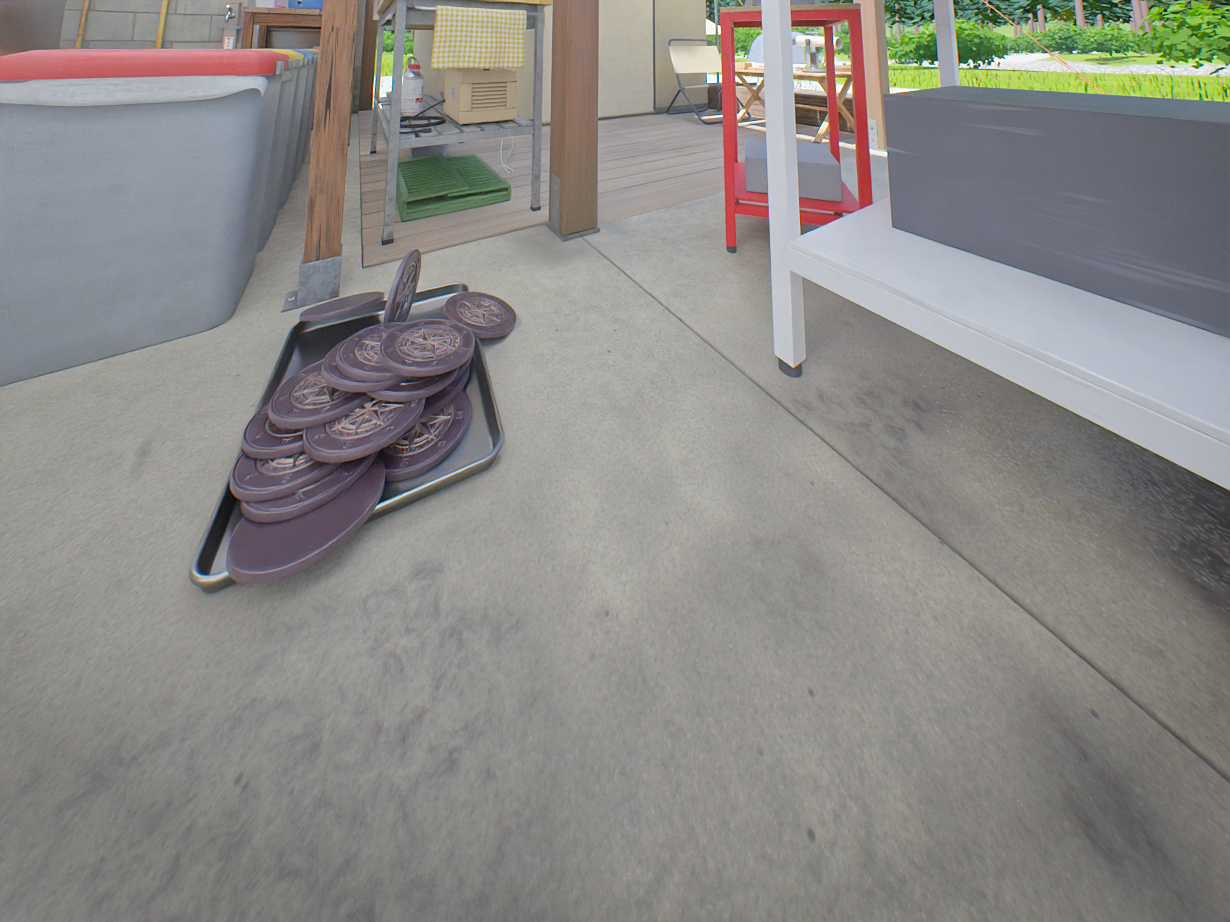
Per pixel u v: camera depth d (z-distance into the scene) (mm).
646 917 262
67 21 2679
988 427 604
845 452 566
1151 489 519
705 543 461
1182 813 298
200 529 472
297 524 450
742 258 1091
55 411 624
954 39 1241
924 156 728
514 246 1153
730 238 1122
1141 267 525
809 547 457
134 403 639
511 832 290
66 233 712
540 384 678
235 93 840
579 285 963
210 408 631
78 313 715
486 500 504
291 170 1533
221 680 359
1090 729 335
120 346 740
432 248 1123
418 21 1277
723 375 699
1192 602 413
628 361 729
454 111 1408
